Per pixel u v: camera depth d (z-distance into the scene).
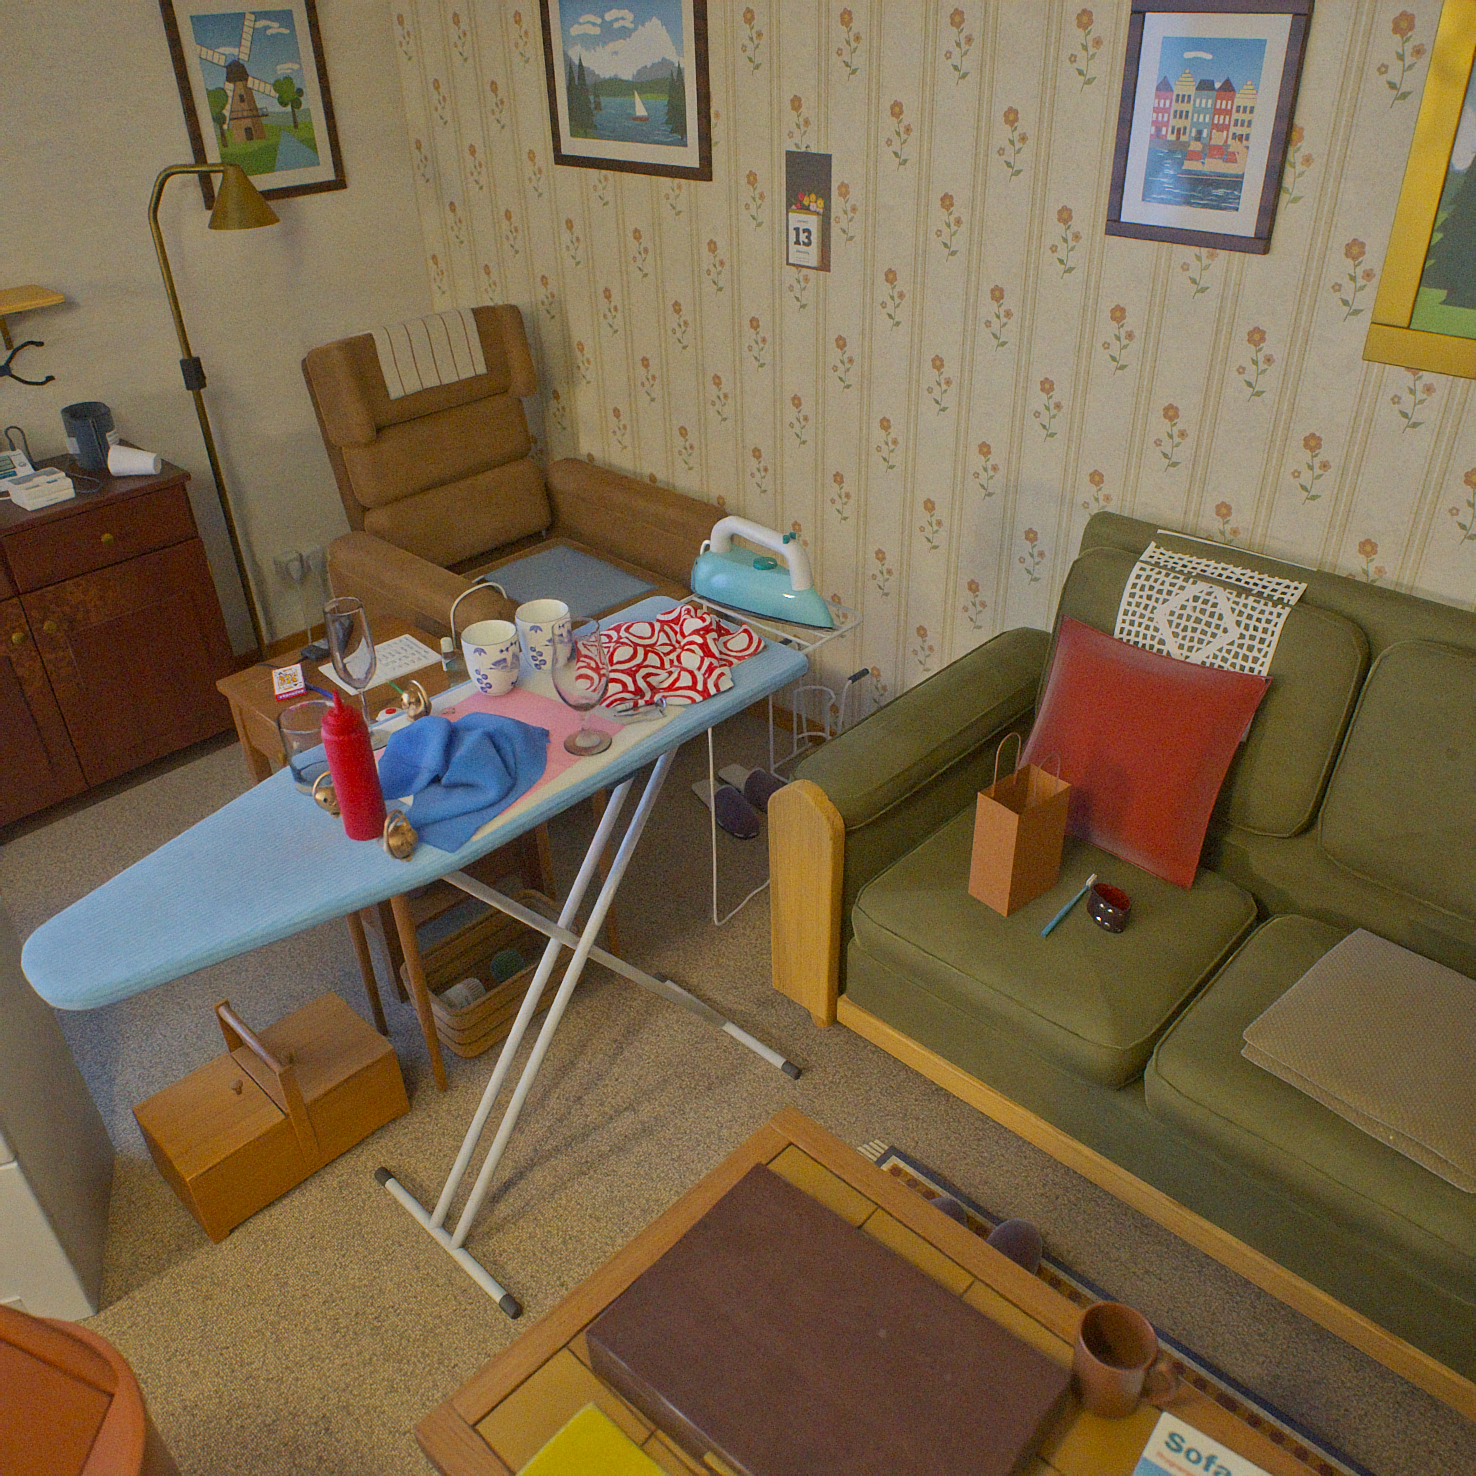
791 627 3.243
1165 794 2.103
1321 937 2.020
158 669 3.145
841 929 2.270
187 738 3.279
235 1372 1.879
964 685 2.379
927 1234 1.461
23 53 2.794
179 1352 1.909
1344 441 2.070
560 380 3.503
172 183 3.133
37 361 3.053
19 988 1.921
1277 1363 1.843
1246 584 2.171
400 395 3.034
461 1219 2.033
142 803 3.206
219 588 3.630
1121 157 2.120
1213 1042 1.835
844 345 2.738
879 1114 2.275
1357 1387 1.806
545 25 2.951
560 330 3.413
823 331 2.764
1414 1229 1.582
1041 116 2.208
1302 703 2.076
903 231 2.511
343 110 3.385
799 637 3.237
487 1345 1.909
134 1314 1.966
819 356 2.802
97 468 3.038
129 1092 2.367
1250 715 2.081
